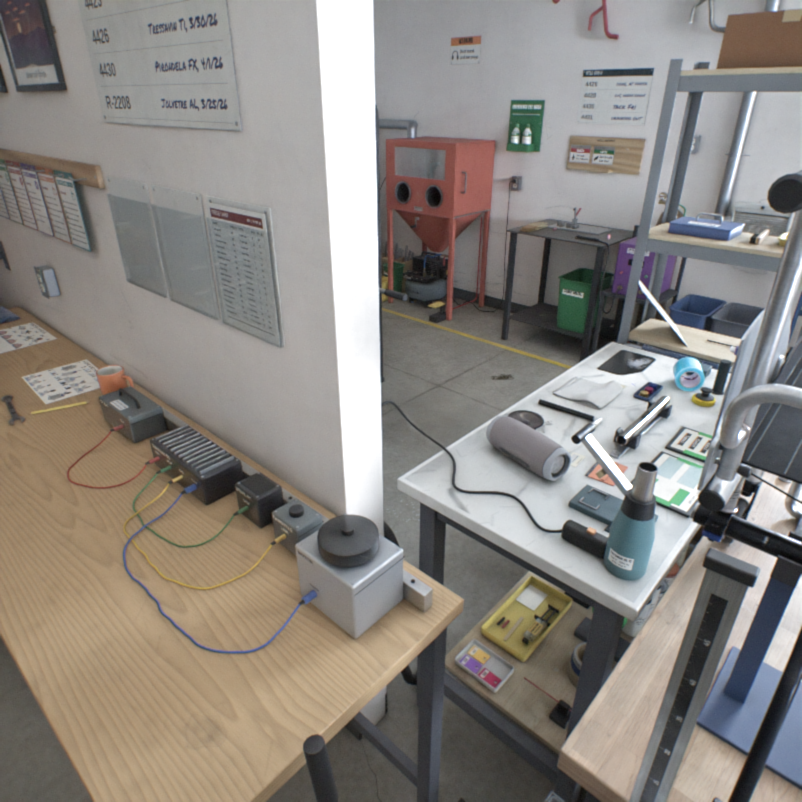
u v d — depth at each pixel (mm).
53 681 960
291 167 1040
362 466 1316
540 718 1559
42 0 1459
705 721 849
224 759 847
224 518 1330
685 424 1631
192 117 1192
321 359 1184
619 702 884
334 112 955
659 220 3839
